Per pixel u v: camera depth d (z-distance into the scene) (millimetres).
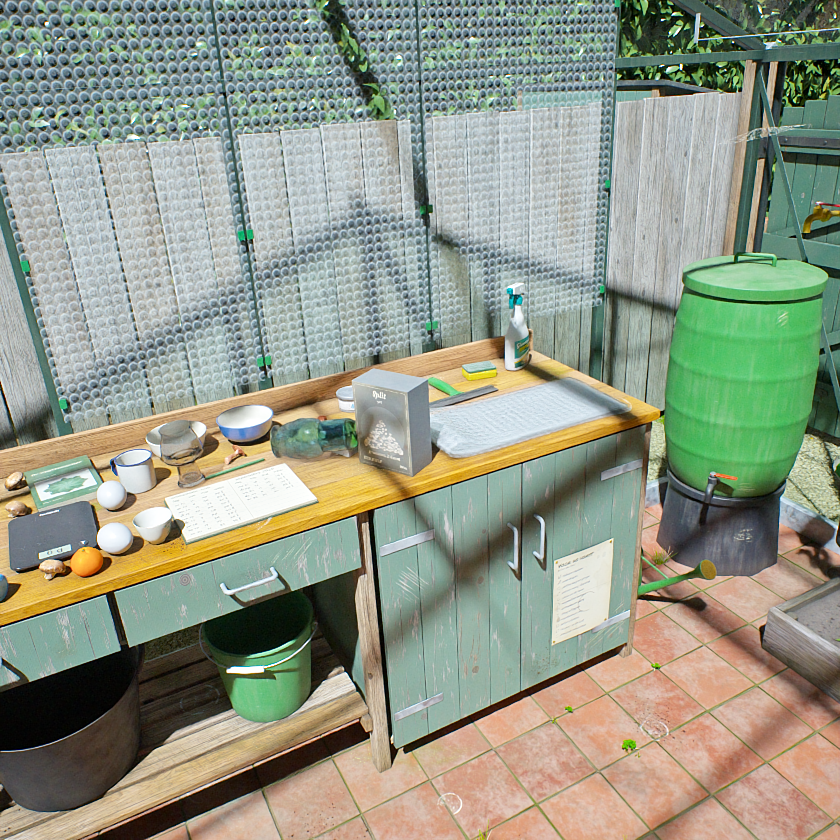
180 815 1981
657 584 2542
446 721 2093
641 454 2080
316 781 2056
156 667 2177
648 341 3745
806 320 2380
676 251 3617
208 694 2071
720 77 5389
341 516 1675
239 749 1895
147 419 1996
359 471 1817
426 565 1851
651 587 2568
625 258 3482
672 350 2653
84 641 1494
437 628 1947
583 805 1948
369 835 1902
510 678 2158
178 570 1542
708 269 2509
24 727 1936
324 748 2155
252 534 1589
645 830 1876
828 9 5718
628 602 2294
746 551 2733
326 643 2233
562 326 3450
